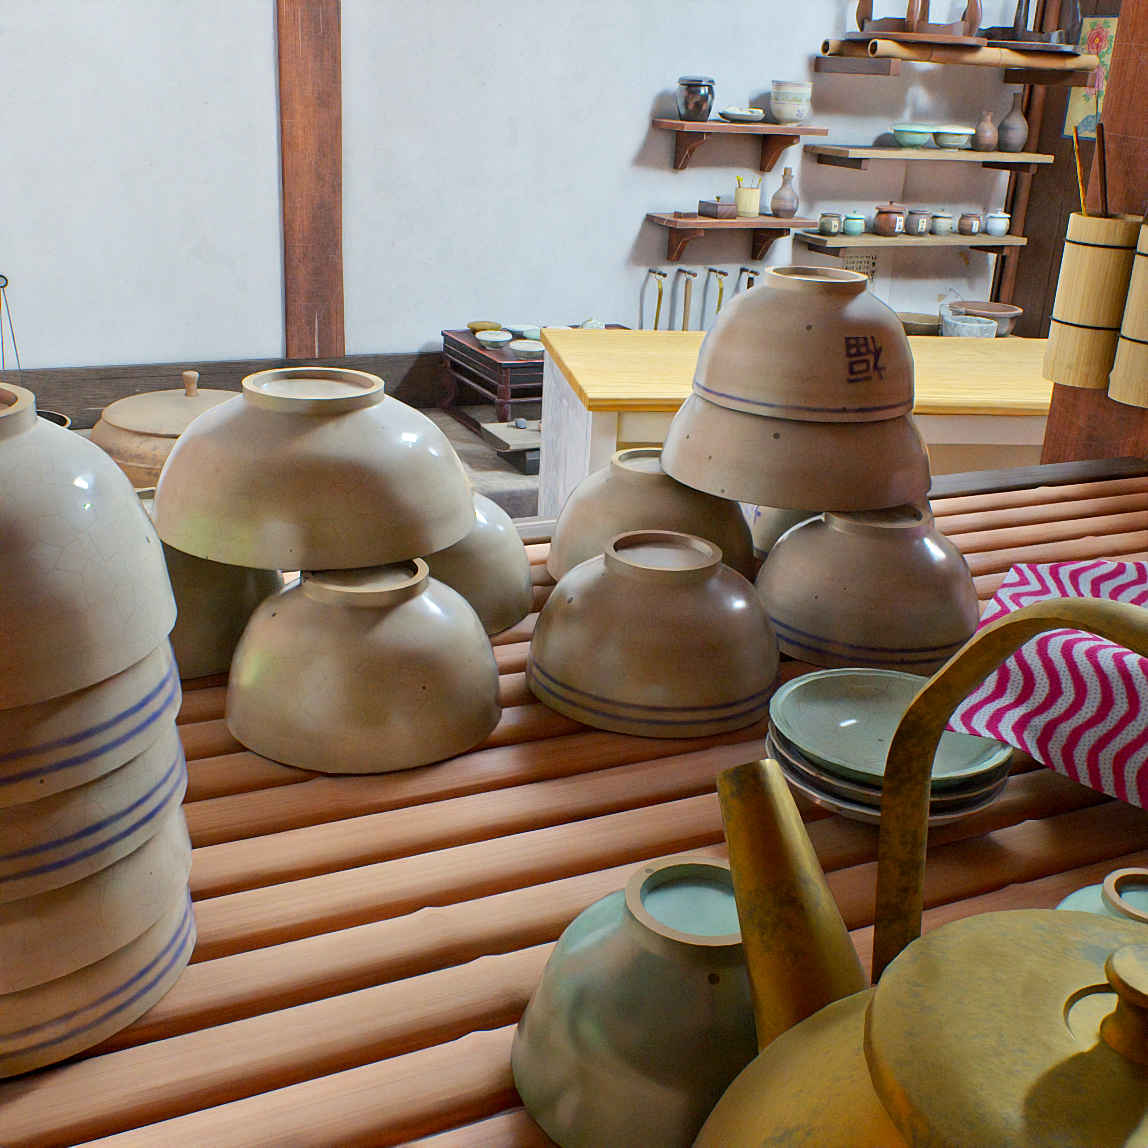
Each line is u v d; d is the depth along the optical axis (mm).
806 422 726
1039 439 2523
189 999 434
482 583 711
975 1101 233
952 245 4529
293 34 3542
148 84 3452
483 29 3778
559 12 3857
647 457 822
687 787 583
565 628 636
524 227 4037
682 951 377
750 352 729
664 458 784
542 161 3990
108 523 383
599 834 539
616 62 3984
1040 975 264
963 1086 237
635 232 4205
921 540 713
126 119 3457
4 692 356
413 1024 429
